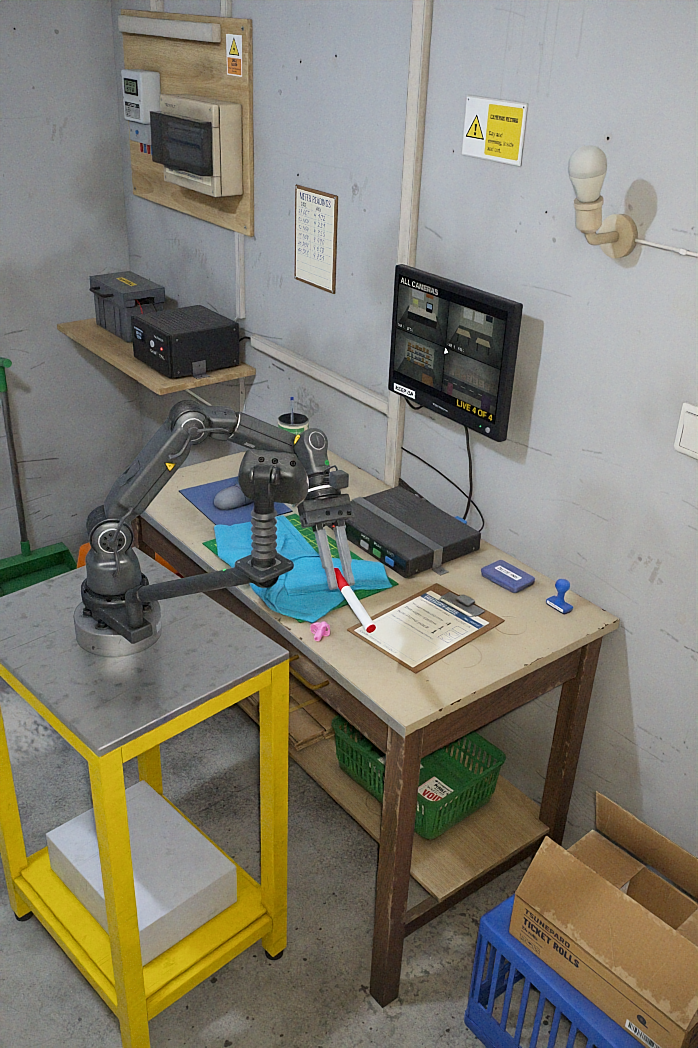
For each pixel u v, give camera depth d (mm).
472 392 1931
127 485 1561
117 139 2971
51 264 3002
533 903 1689
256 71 2336
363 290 2238
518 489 2010
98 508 1612
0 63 2687
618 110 1588
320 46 2128
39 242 2952
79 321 3024
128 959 1688
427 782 2218
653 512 1751
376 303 2213
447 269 2001
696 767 1832
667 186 1555
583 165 1505
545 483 1945
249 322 2669
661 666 1834
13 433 3149
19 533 3309
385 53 1975
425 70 1888
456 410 1984
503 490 2047
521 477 1994
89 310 3139
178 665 1636
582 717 1978
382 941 1876
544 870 1693
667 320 1621
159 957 1869
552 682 1871
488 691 1684
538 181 1756
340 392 2418
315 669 1804
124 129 2939
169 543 2202
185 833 2013
